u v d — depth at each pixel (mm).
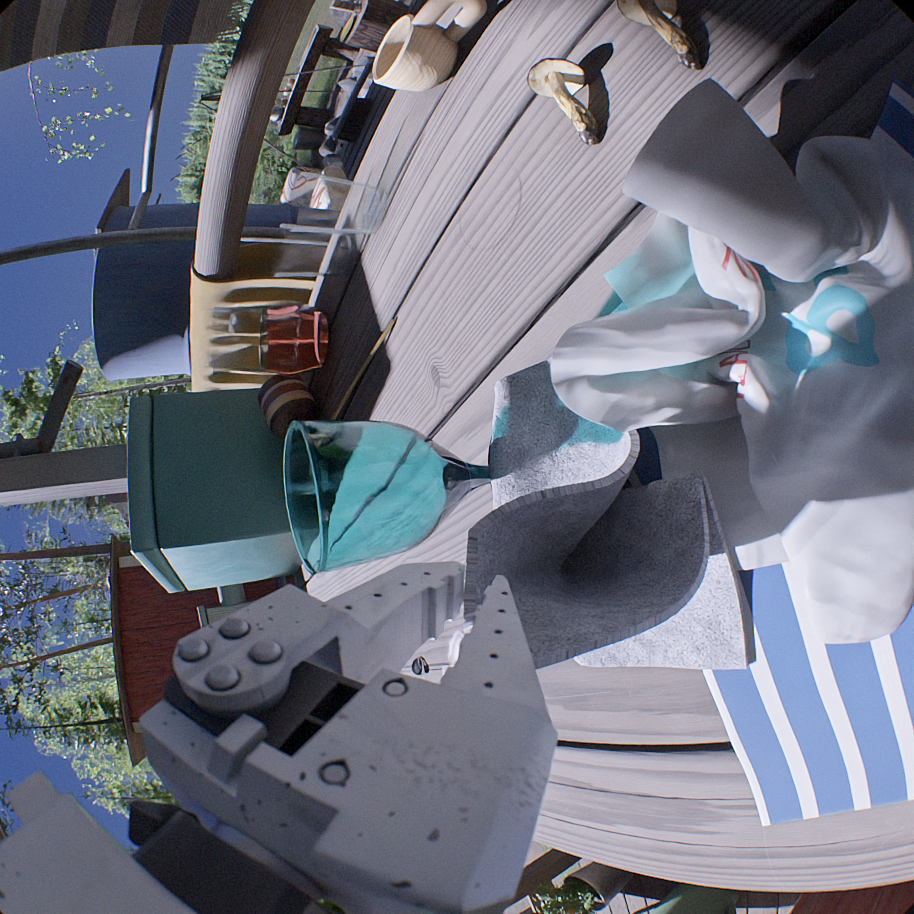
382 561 497
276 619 75
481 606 106
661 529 168
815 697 114
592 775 231
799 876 83
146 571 3017
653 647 192
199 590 3206
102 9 155
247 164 459
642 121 158
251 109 374
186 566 665
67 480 932
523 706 61
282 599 81
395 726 56
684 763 172
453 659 378
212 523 601
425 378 371
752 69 94
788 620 133
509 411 238
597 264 206
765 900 467
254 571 853
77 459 973
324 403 640
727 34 93
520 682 76
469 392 330
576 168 203
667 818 174
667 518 165
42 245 504
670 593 144
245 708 55
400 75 268
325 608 80
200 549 600
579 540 208
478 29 241
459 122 287
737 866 121
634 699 206
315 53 2303
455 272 318
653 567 167
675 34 106
